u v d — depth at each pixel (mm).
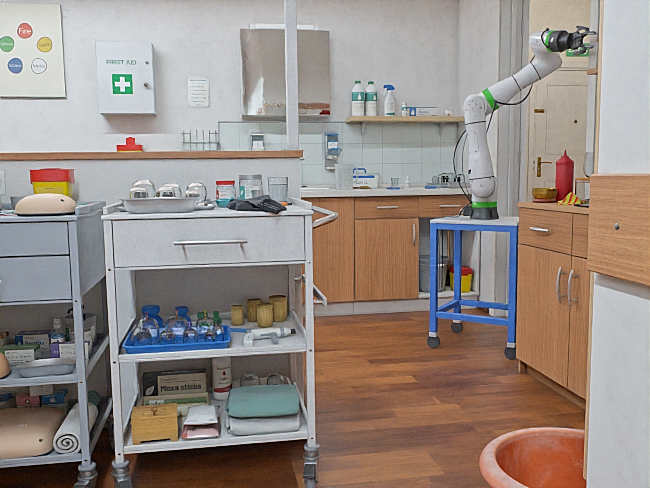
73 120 4254
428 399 2668
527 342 2886
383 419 2459
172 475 2024
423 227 4749
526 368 3001
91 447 1822
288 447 2219
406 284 4276
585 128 7044
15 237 1680
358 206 4161
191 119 4383
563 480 1656
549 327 2690
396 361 3210
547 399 2650
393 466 2065
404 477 1990
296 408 1905
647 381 922
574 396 2601
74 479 2006
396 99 4612
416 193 4196
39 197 1721
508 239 4105
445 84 4661
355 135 4581
